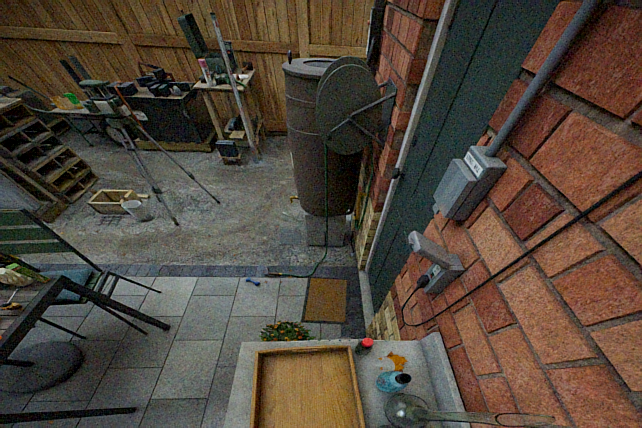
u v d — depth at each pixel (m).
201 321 1.682
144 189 2.601
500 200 0.383
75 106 2.815
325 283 1.922
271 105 3.252
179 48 2.707
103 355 1.509
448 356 0.562
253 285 1.891
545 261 0.307
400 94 0.871
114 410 1.201
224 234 2.226
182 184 2.685
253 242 2.183
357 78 0.881
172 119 2.786
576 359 0.272
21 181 2.338
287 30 2.590
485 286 0.421
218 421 1.322
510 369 0.367
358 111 0.971
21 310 0.861
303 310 1.765
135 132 2.913
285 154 3.224
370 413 0.550
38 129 2.171
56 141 2.274
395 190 1.189
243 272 1.965
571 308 0.274
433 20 0.679
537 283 0.319
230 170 2.911
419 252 0.416
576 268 0.274
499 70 0.474
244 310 1.751
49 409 1.319
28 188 2.225
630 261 0.226
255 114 3.350
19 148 1.981
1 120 1.892
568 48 0.263
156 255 2.034
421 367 0.620
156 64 2.833
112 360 1.494
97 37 2.607
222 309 1.748
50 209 2.215
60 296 1.179
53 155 2.215
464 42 0.590
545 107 0.305
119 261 1.976
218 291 1.841
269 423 0.520
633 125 0.222
